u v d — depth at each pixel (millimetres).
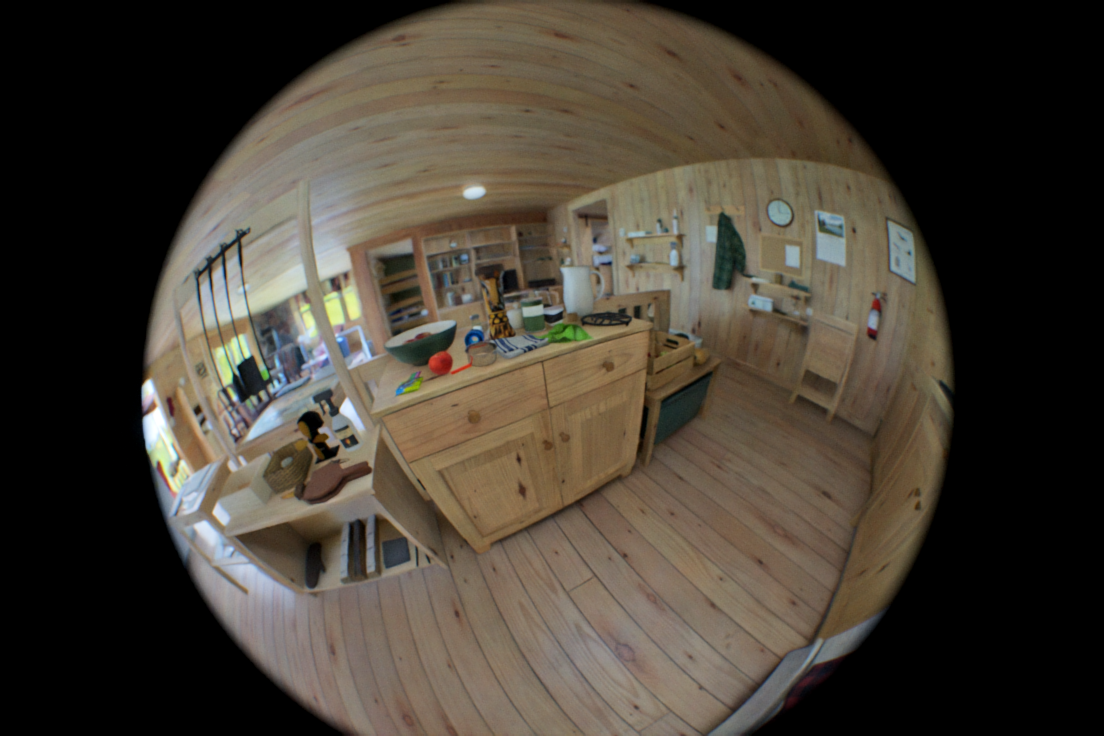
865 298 607
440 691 298
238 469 383
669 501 1001
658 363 980
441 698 268
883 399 597
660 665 370
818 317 1071
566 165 1781
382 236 2794
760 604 420
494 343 621
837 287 838
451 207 2606
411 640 480
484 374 561
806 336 1272
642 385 893
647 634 498
